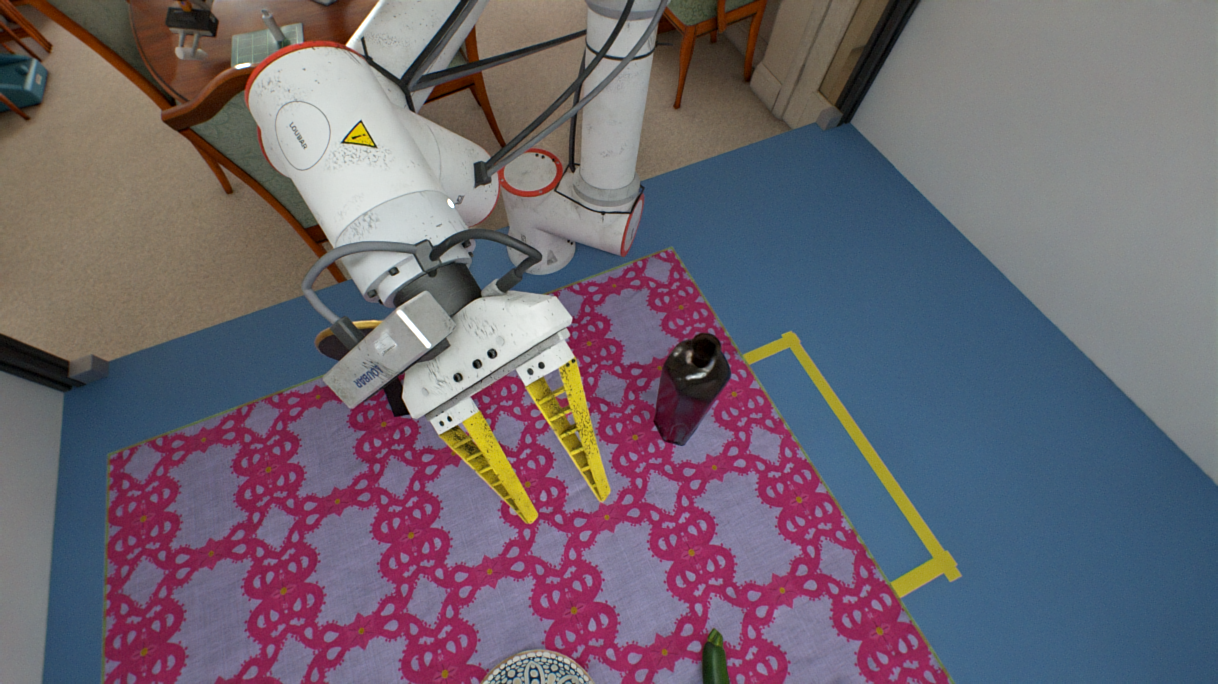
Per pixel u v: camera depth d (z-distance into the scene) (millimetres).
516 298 269
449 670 675
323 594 722
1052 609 698
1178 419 789
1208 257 690
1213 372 729
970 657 673
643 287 962
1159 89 674
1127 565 723
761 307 938
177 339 927
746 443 815
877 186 1076
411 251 256
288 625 704
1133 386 830
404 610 710
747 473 792
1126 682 658
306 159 265
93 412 861
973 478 784
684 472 795
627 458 807
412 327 224
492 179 415
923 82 973
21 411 794
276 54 260
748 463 800
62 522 776
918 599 707
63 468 816
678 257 995
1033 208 873
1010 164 881
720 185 1086
